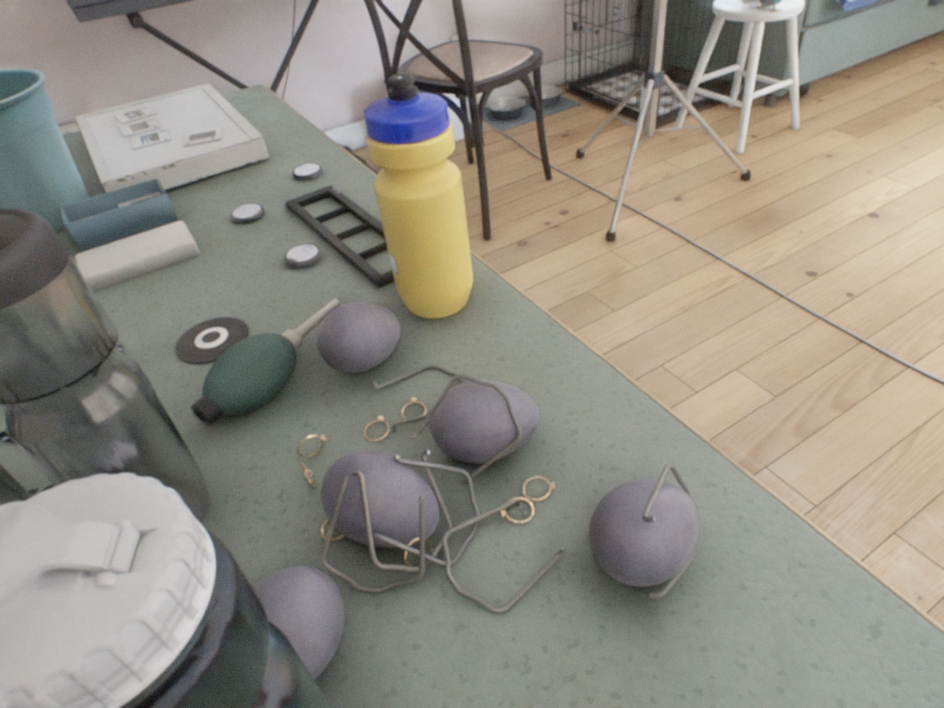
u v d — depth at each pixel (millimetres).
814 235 1975
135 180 820
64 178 771
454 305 586
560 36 3043
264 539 427
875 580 373
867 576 375
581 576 389
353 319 507
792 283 1800
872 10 2704
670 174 2354
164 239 714
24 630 151
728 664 344
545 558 400
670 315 1735
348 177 840
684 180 2311
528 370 532
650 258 1949
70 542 159
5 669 146
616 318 1743
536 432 479
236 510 447
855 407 1437
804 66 2651
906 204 2068
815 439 1378
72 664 146
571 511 425
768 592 373
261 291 652
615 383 512
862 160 2318
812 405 1451
